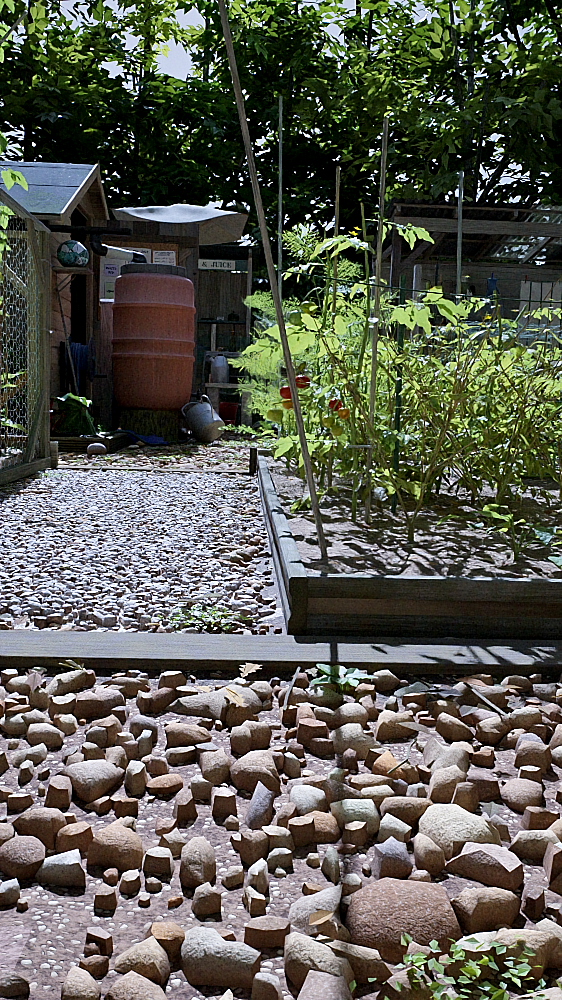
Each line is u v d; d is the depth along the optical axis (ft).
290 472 9.991
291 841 2.255
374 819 2.347
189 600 4.546
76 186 20.251
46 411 11.878
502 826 2.361
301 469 7.335
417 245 34.648
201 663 3.570
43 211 18.316
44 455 11.892
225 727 3.072
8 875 2.073
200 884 2.049
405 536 5.422
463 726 3.034
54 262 19.252
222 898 2.031
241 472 12.111
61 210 18.465
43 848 2.126
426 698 3.416
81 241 25.177
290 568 4.274
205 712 3.166
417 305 5.479
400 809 2.396
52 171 21.395
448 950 1.862
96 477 11.082
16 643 3.705
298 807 2.404
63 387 20.362
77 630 4.126
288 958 1.758
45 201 19.012
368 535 5.456
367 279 5.778
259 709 3.239
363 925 1.883
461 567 4.503
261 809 2.401
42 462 11.634
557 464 12.537
